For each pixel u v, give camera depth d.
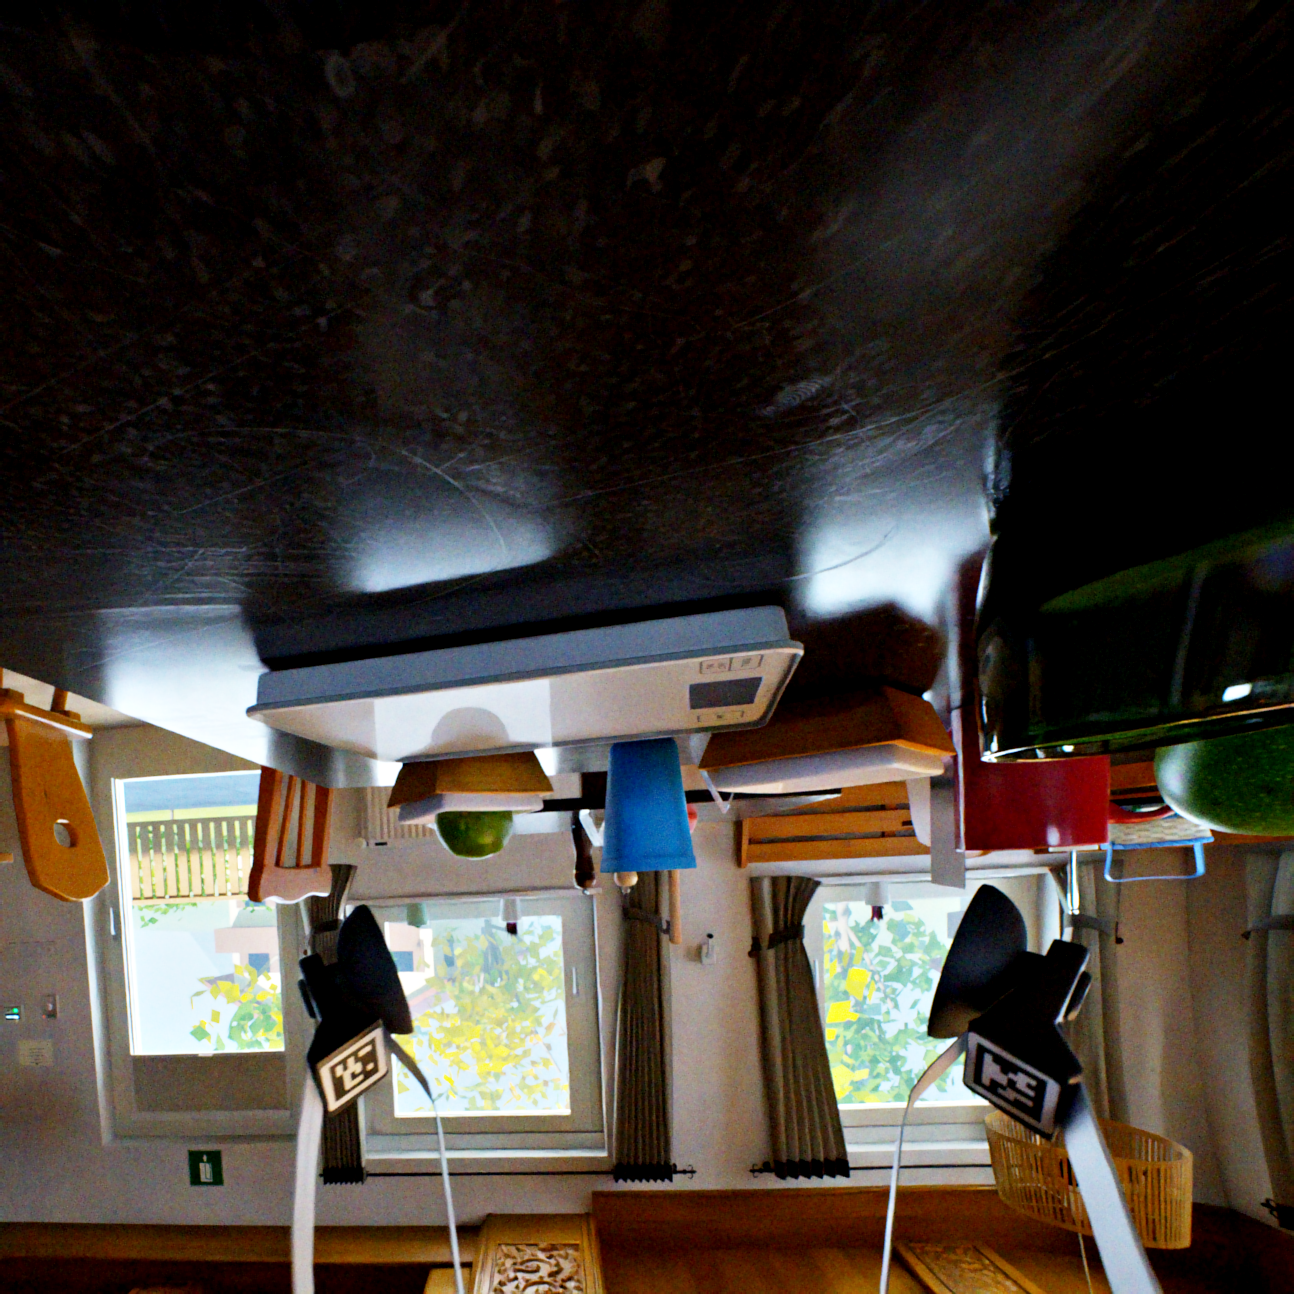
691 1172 3.650
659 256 0.124
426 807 0.604
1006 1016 0.161
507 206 0.114
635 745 0.581
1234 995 3.326
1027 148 0.126
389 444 0.172
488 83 0.103
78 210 0.117
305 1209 0.165
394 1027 0.216
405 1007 0.210
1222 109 0.134
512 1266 3.321
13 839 4.001
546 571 0.251
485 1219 3.835
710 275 0.129
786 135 0.114
